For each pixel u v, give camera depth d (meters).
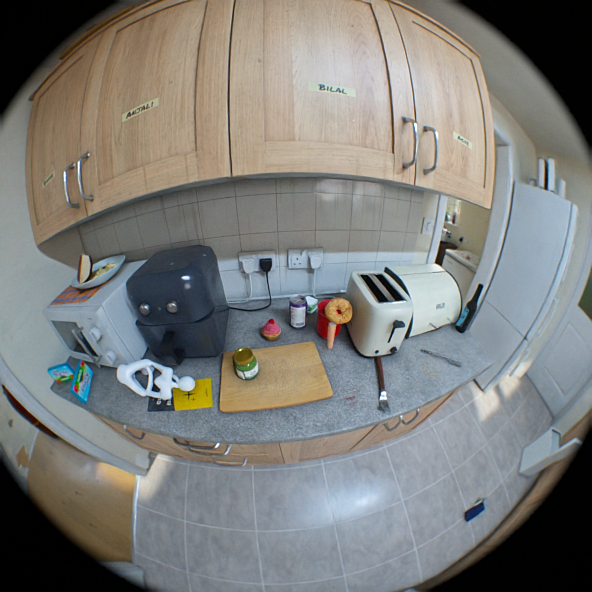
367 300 0.514
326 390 0.460
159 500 0.501
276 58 0.211
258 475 0.802
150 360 0.507
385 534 0.334
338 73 0.237
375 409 0.406
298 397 0.446
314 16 0.121
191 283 0.442
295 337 0.660
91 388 0.382
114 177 0.297
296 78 0.246
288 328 0.701
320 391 0.458
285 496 0.679
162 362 0.543
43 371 0.284
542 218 0.407
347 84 0.254
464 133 0.287
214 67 0.203
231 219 0.688
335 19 0.124
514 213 0.664
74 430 0.327
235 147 0.318
